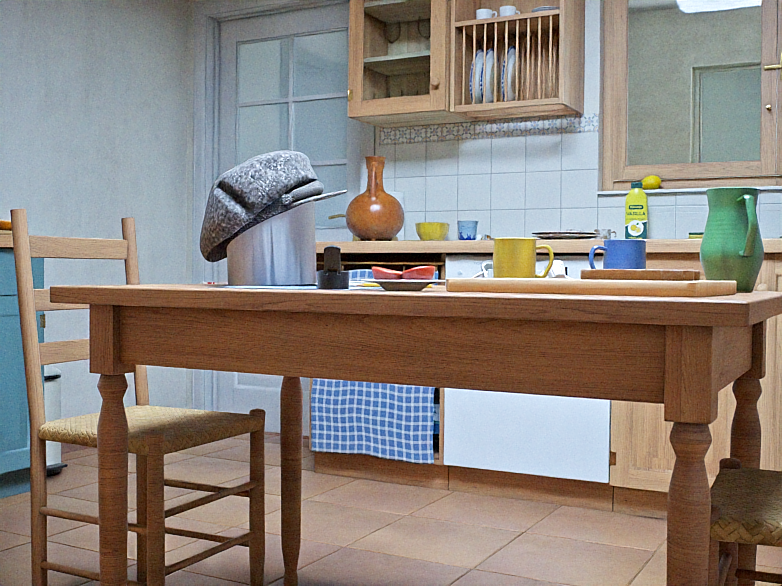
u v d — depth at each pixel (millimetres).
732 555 1612
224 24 4550
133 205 4252
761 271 2752
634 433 2950
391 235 3505
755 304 1158
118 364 1677
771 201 3290
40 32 3753
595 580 2358
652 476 2917
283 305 1423
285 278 1737
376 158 3503
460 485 3302
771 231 3292
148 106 4324
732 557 1612
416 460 3323
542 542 2693
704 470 1202
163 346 1630
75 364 3962
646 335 1230
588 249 2978
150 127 4339
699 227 3411
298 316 1493
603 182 3637
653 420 2914
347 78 4227
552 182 3676
